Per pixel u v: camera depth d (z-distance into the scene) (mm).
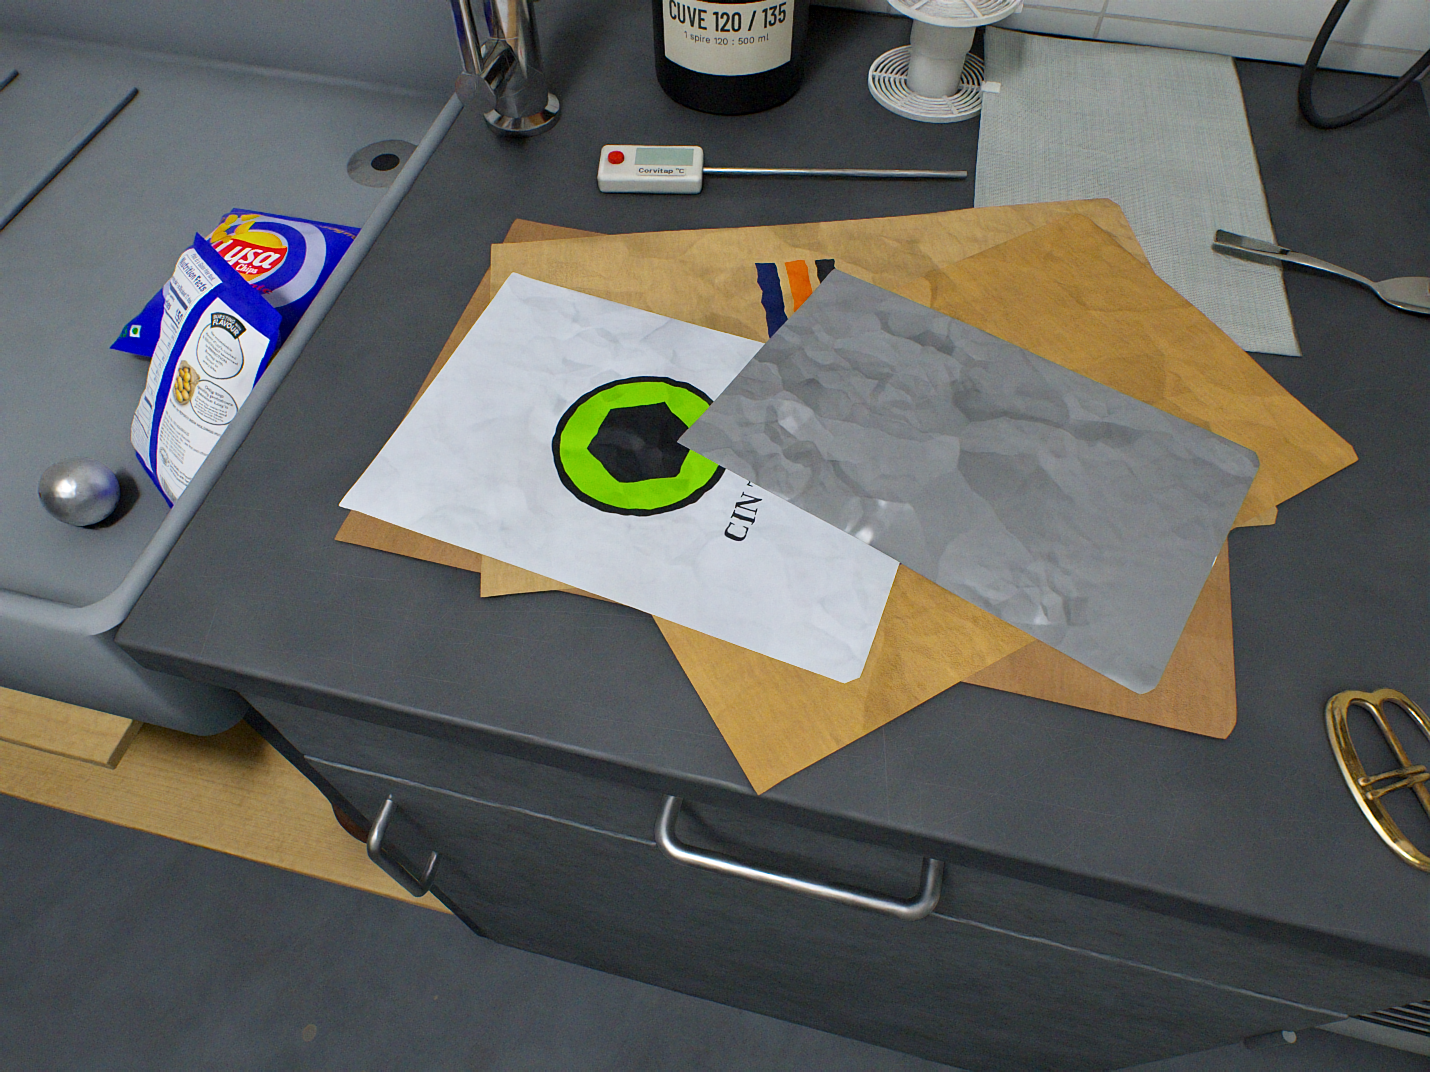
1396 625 425
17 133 831
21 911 1236
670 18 597
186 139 825
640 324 524
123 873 1262
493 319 528
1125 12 666
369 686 411
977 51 679
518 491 463
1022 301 530
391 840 758
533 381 503
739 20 582
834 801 382
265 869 1264
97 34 893
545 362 510
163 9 853
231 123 837
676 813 458
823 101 646
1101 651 414
